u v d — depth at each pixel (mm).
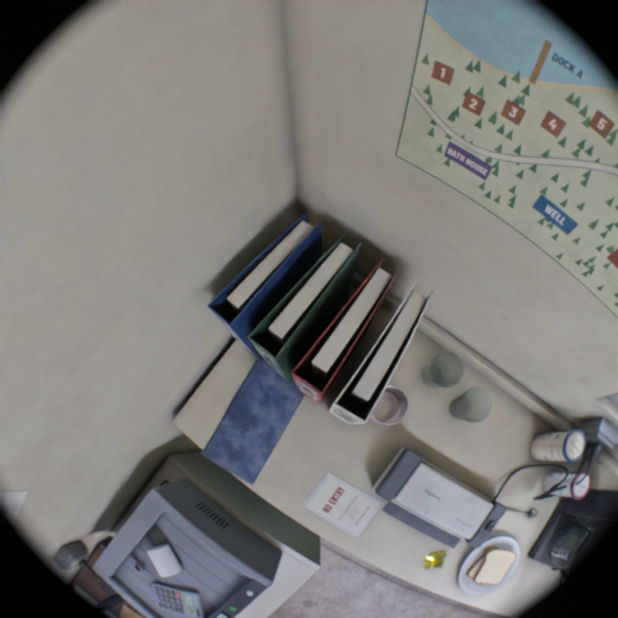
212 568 622
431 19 240
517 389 739
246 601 563
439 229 536
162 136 336
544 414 729
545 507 654
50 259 287
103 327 429
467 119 329
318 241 694
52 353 350
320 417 793
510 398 787
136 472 798
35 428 361
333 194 654
